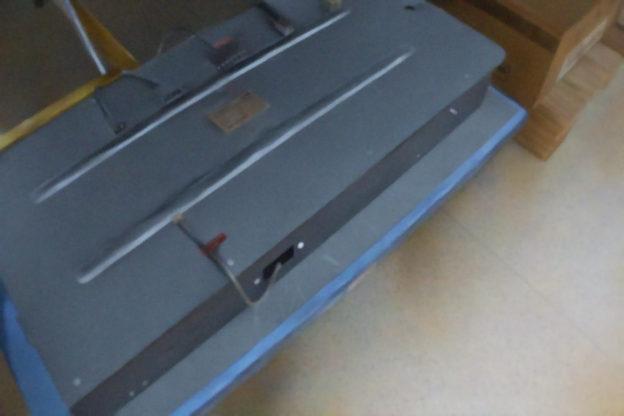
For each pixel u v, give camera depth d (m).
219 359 0.638
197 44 0.878
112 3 1.527
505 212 1.010
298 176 0.689
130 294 0.581
